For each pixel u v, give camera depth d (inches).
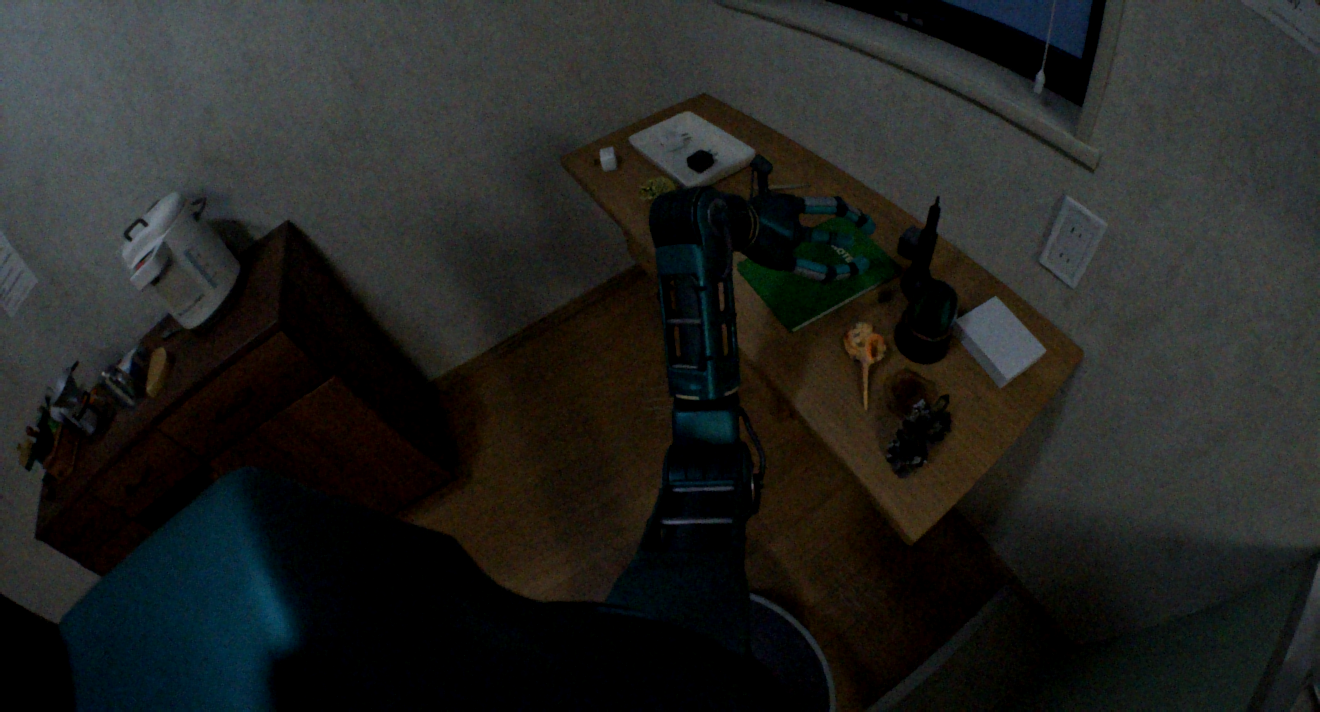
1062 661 28.81
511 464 57.71
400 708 2.35
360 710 2.19
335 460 42.34
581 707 3.02
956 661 34.40
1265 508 10.45
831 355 25.58
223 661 2.28
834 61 29.29
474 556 50.90
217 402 31.42
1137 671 16.84
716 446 18.99
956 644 35.38
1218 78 8.66
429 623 3.44
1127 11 11.13
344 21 33.77
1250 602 10.01
